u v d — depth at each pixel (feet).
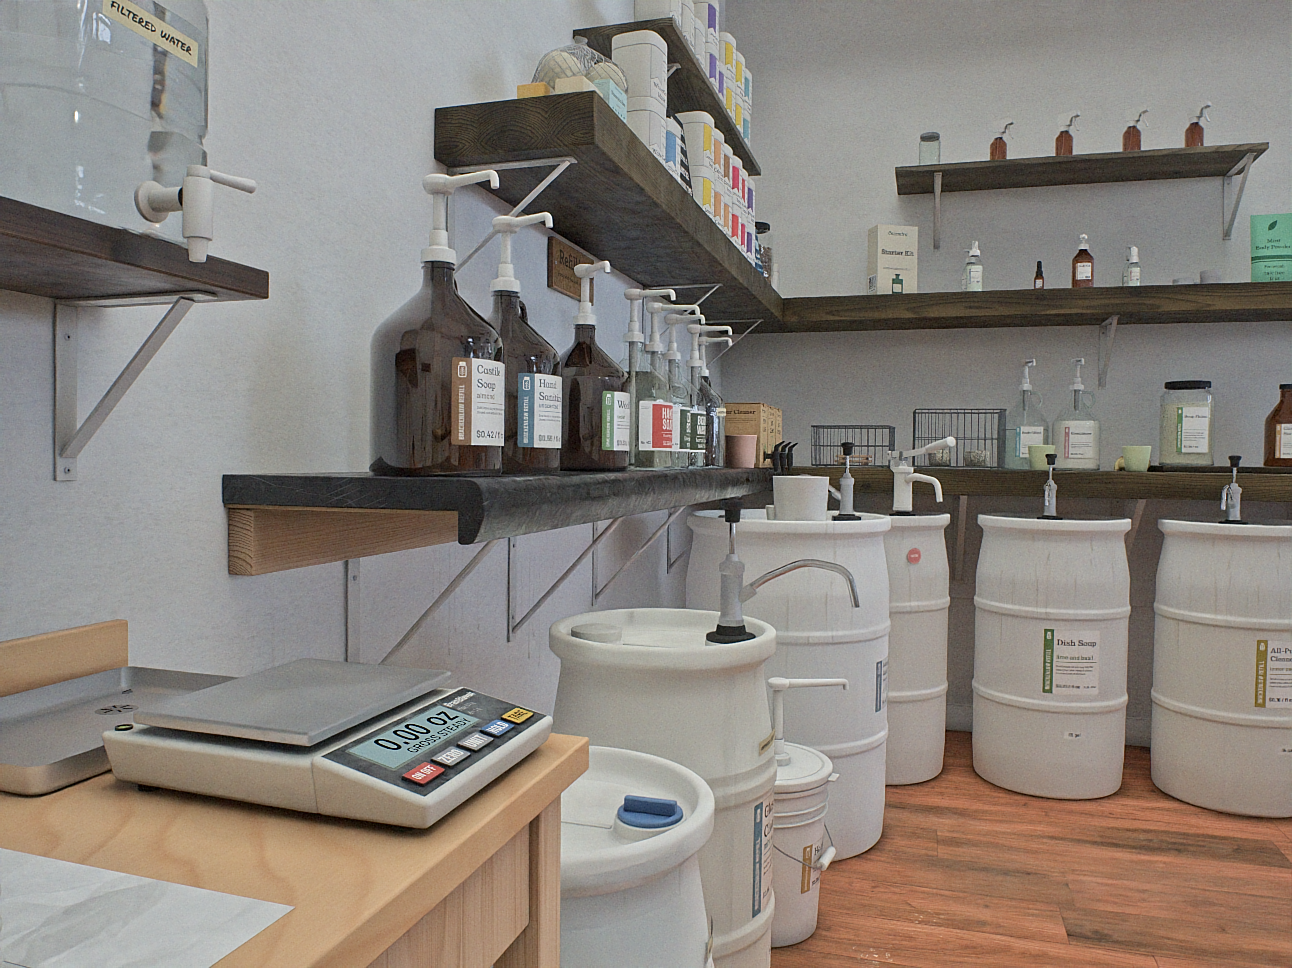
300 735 2.015
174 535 3.477
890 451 10.065
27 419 2.887
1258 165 10.641
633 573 8.978
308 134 4.181
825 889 7.336
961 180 11.152
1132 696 11.152
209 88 2.752
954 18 11.589
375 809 1.942
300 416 4.174
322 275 4.304
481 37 5.762
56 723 2.685
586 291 5.621
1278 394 10.633
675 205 6.516
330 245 4.357
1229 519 9.070
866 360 11.997
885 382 11.933
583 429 5.386
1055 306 10.387
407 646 5.077
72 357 3.020
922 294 10.805
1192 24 10.807
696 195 7.657
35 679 2.814
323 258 4.308
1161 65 10.915
